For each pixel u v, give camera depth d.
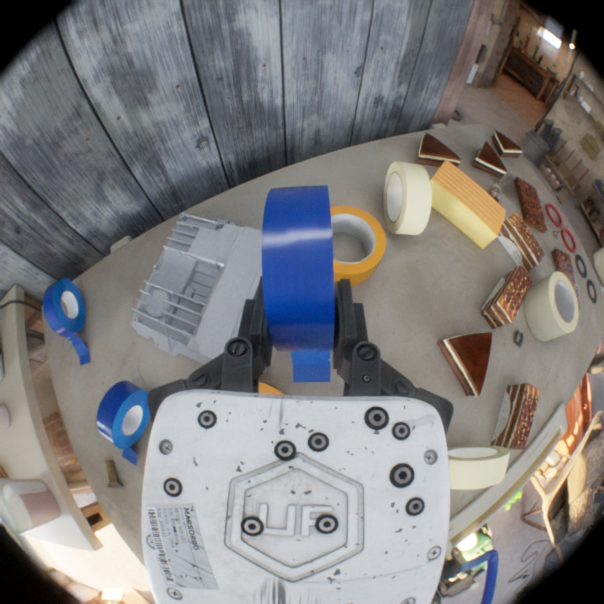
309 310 0.121
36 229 0.330
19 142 0.173
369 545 0.050
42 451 0.268
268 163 0.565
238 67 0.314
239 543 0.051
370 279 0.412
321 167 0.481
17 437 0.262
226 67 0.305
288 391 0.362
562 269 0.409
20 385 0.301
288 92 0.405
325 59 0.355
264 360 0.133
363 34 0.312
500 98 2.203
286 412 0.081
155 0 0.129
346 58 0.364
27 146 0.193
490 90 2.251
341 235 0.435
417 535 0.051
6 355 0.316
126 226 0.498
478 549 0.681
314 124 0.510
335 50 0.340
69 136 0.246
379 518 0.056
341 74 0.401
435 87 0.498
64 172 0.292
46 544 0.588
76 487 0.416
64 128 0.227
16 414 0.279
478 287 0.410
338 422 0.079
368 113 0.535
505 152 0.508
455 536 0.280
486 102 2.073
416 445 0.073
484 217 0.388
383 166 0.486
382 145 0.507
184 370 0.368
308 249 0.115
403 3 0.236
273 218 0.120
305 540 0.053
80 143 0.272
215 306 0.354
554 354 0.369
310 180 0.470
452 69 0.436
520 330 0.386
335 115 0.506
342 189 0.464
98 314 0.391
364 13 0.262
